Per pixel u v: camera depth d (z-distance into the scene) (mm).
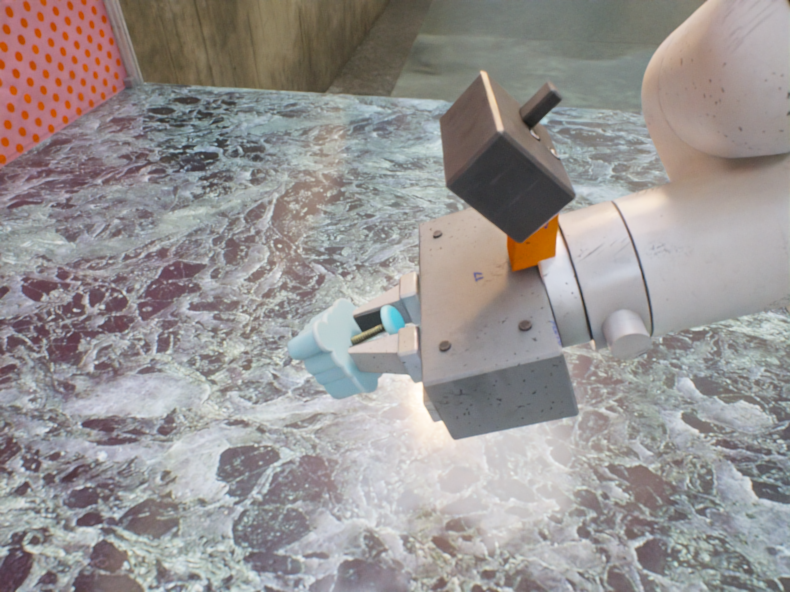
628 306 249
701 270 239
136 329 557
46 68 897
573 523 400
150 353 531
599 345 269
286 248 669
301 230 700
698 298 245
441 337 260
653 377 510
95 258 651
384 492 419
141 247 669
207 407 481
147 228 702
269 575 371
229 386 499
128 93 1075
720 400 489
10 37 824
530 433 461
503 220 223
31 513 405
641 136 928
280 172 823
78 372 512
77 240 681
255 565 376
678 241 241
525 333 242
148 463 438
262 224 711
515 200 216
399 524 399
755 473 433
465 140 219
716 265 237
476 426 263
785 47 177
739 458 443
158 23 1509
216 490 420
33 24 863
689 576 372
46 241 679
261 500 413
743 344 544
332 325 307
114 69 1061
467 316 263
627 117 992
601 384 503
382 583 367
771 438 458
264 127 952
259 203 752
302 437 457
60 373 511
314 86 2993
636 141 912
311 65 2904
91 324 563
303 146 893
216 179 805
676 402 487
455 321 264
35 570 374
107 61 1039
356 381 306
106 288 608
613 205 264
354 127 953
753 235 233
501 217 222
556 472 433
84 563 377
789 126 188
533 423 260
